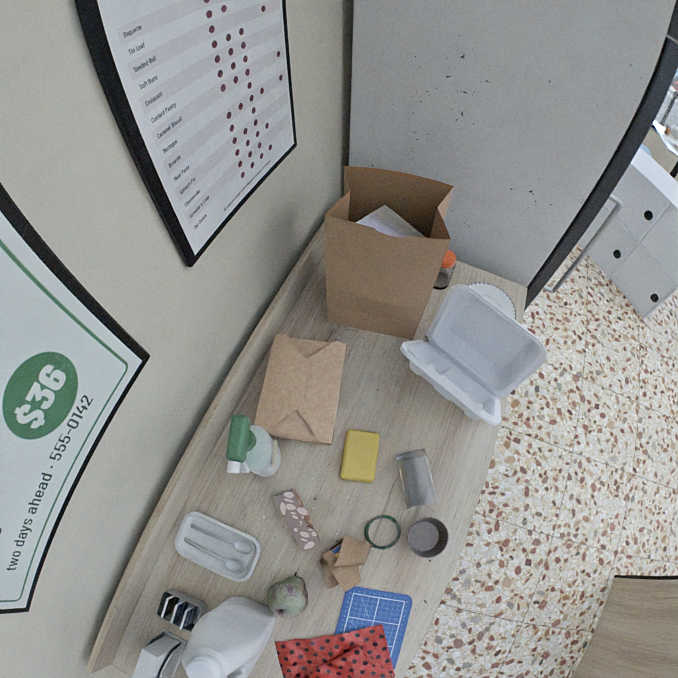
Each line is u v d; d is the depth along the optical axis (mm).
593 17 319
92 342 345
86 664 430
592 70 417
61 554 372
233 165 465
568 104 505
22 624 269
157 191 355
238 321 714
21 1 88
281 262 804
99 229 315
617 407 1678
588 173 606
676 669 436
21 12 97
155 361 496
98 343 355
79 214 282
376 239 557
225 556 611
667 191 1435
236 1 289
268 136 511
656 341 1873
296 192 727
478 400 755
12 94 149
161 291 454
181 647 500
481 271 926
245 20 324
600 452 1568
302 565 611
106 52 200
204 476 686
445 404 760
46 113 193
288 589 542
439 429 735
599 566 1294
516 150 651
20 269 228
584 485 1496
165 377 535
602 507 1435
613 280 2075
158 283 442
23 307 244
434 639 1206
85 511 418
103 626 451
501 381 746
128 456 496
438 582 592
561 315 1948
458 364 794
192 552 610
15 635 246
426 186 615
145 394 497
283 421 673
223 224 508
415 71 592
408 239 537
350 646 529
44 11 118
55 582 358
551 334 1888
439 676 1113
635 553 1294
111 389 400
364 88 670
